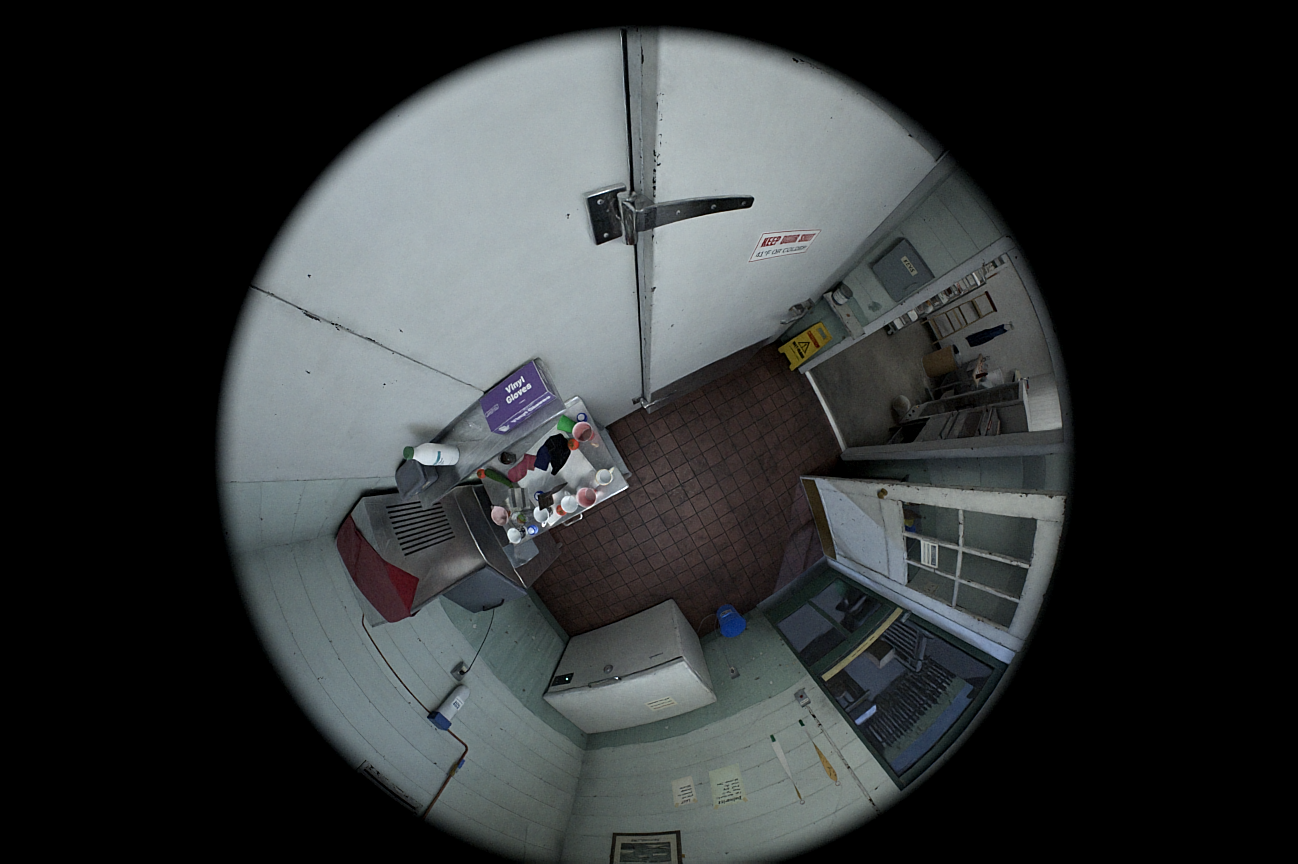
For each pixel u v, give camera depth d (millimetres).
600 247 373
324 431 233
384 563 462
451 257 216
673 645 1287
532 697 1040
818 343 1563
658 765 700
